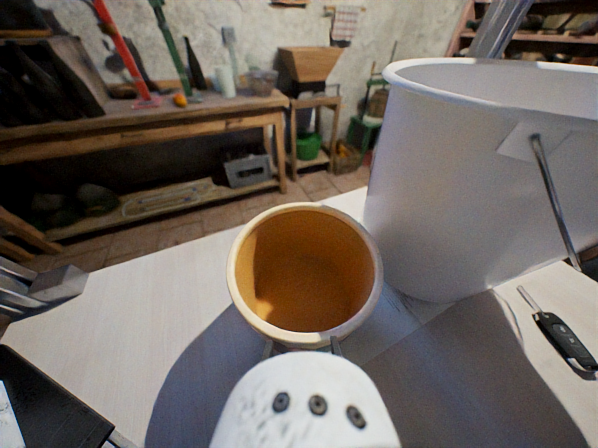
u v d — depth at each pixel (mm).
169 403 207
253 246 237
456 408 206
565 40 899
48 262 1333
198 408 204
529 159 106
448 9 1489
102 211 1487
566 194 118
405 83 149
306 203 245
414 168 175
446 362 234
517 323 266
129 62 1058
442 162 151
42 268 1300
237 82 1563
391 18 1733
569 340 240
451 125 135
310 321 248
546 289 301
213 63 1457
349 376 81
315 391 71
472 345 247
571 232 136
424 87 135
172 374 224
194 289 295
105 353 237
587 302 287
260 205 1774
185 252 343
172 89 1368
